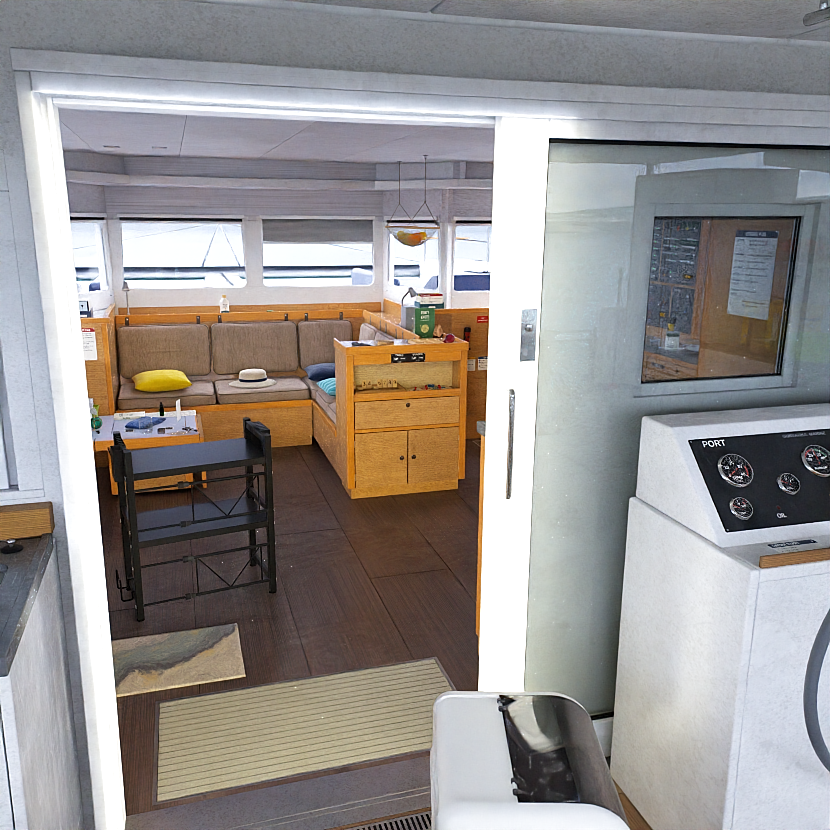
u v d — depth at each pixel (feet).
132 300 19.940
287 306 21.029
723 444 6.739
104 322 17.002
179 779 7.954
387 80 5.936
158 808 7.573
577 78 6.720
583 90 6.386
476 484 16.714
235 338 20.129
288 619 11.070
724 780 6.282
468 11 6.091
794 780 6.444
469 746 5.675
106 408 17.480
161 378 18.444
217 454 11.381
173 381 18.470
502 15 6.207
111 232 19.438
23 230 5.810
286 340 20.499
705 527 6.357
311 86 5.795
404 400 15.470
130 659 10.035
